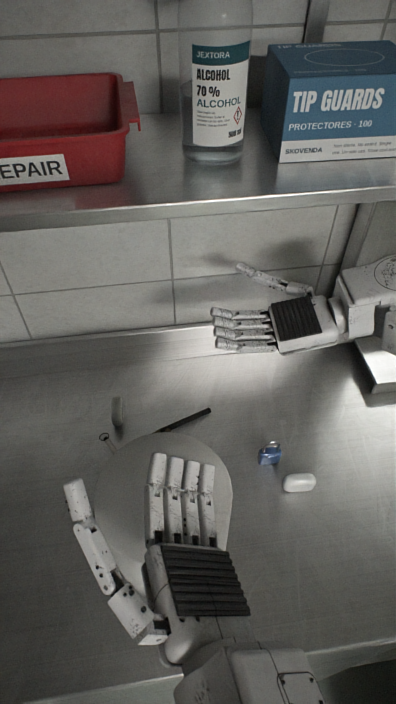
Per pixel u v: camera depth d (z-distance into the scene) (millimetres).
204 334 967
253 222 788
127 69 583
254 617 684
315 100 475
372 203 742
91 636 669
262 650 291
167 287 874
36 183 475
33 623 680
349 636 668
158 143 559
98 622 680
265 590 709
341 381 977
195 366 1006
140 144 557
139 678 635
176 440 657
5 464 851
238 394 955
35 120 570
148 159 532
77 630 674
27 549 750
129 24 547
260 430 898
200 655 313
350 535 764
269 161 528
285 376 987
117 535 569
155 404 939
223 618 347
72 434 893
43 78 542
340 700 1345
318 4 551
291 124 491
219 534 571
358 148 521
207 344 993
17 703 618
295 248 846
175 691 306
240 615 357
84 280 832
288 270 885
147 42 564
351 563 734
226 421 912
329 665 878
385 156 532
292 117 486
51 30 540
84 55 565
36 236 749
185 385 971
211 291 898
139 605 319
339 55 500
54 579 720
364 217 774
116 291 863
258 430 898
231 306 938
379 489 817
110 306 890
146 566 372
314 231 822
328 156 524
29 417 919
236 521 780
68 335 934
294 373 992
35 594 706
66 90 554
